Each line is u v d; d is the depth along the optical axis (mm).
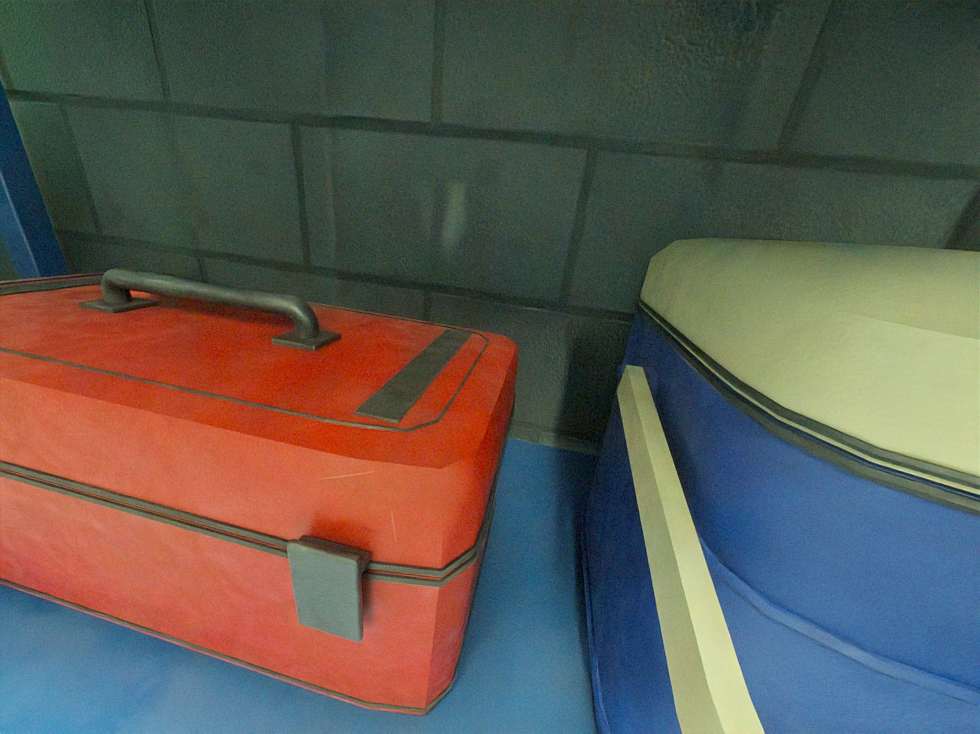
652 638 171
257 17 445
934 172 371
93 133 549
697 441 150
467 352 274
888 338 88
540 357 537
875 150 374
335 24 431
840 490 99
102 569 221
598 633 250
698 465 147
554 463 496
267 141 500
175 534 187
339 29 432
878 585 100
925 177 374
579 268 478
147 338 231
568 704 245
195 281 258
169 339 234
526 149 439
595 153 426
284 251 558
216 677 238
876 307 91
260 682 238
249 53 462
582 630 292
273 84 470
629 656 192
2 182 519
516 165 448
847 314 94
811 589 110
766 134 387
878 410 91
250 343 243
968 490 85
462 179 467
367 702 218
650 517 146
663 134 406
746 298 131
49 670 231
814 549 106
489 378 233
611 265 469
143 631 245
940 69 343
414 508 151
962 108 350
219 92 488
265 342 247
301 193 518
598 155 426
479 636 279
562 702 246
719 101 385
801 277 114
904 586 97
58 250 589
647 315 248
